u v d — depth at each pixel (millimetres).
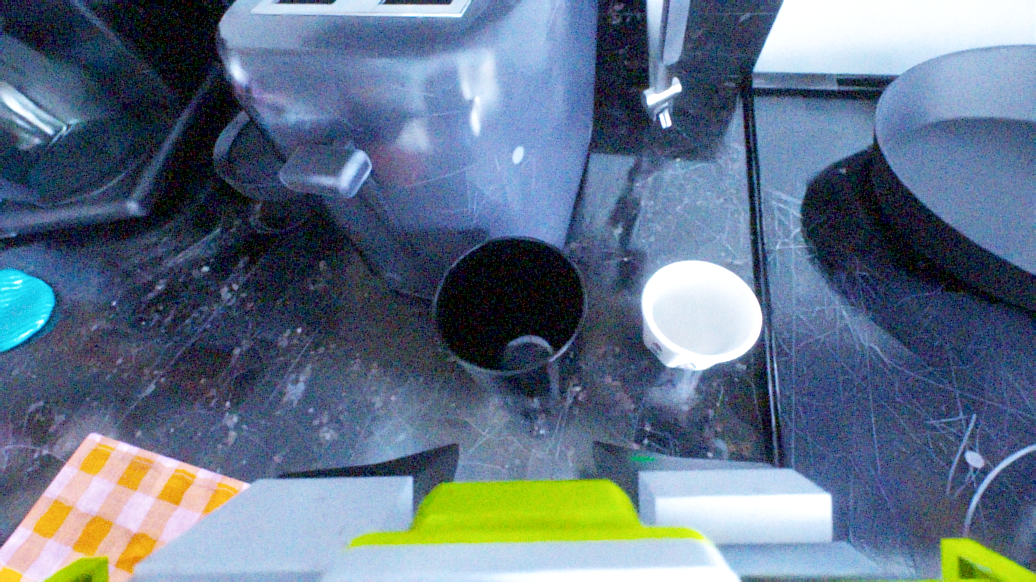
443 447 136
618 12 354
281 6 160
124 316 328
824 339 245
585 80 261
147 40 395
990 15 311
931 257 258
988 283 235
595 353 264
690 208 319
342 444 251
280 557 60
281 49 144
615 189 339
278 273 333
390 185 179
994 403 216
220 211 384
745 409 234
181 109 434
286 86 149
